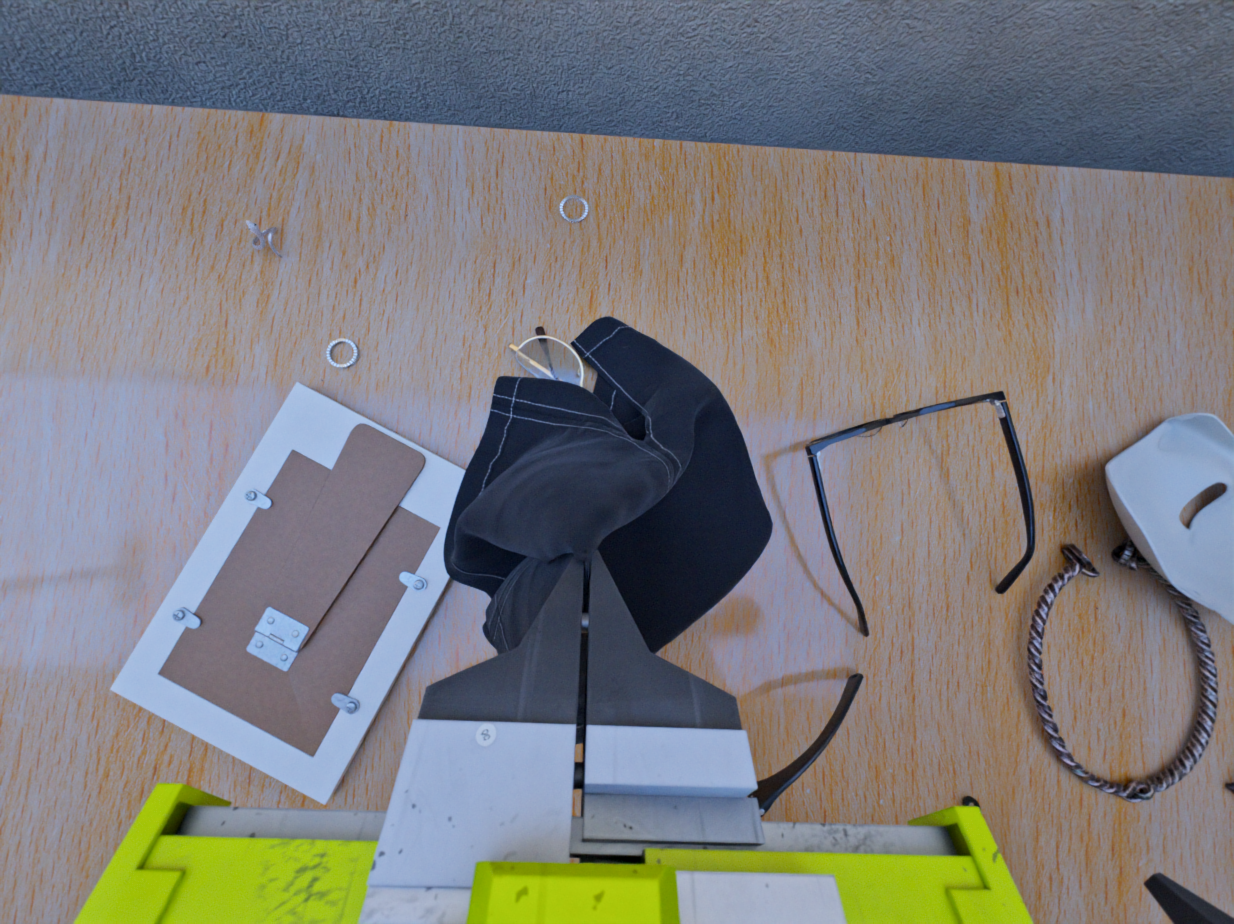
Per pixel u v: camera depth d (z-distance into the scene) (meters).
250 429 0.316
